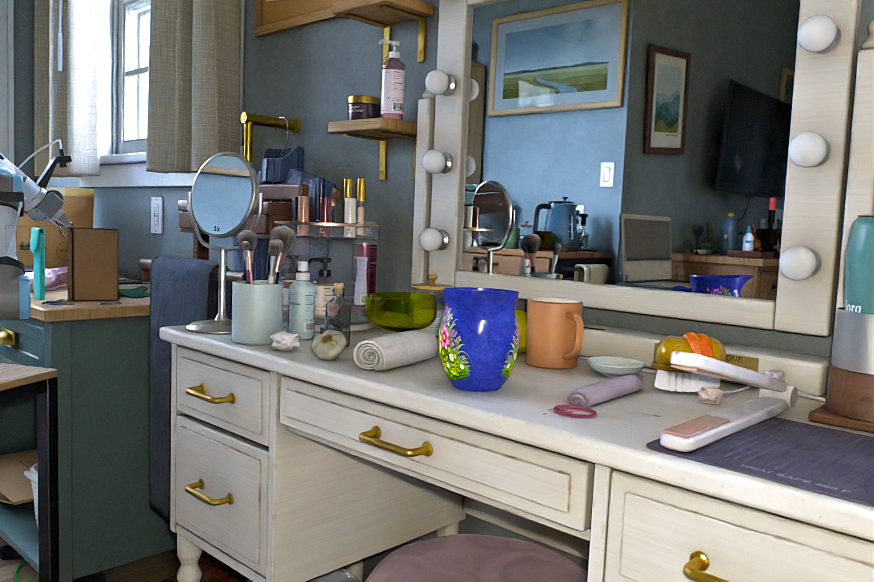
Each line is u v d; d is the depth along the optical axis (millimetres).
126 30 2647
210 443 1248
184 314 1574
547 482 783
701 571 640
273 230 1216
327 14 1722
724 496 638
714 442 723
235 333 1178
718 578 629
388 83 1485
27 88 2998
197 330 1266
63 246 2392
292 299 1237
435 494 1403
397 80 1485
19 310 1487
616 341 1145
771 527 631
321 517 1205
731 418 762
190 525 1311
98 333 1733
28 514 2050
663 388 951
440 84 1366
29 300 1493
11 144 2958
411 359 1050
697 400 913
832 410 828
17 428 2550
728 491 635
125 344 1783
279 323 1195
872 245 788
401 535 1346
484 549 1180
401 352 1027
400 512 1338
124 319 1775
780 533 626
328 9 1719
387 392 921
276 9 1869
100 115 2662
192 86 1930
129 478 1821
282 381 1105
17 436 2553
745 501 625
